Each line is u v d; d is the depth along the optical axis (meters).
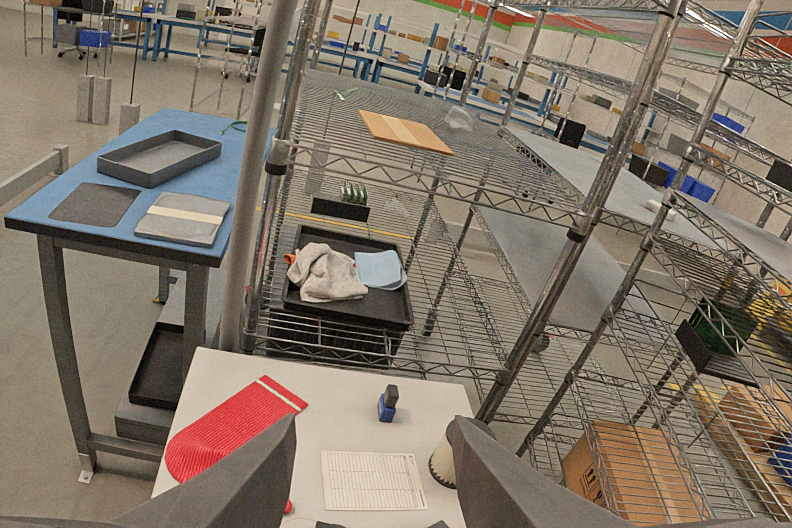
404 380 0.863
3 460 1.100
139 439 1.173
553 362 2.393
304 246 1.281
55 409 1.315
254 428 0.667
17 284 1.740
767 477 1.754
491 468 0.089
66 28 5.345
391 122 1.045
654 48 0.694
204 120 1.554
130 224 0.840
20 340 1.496
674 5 0.650
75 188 0.899
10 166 2.621
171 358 1.371
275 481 0.097
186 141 1.281
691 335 1.072
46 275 0.844
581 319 1.309
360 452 0.688
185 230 0.854
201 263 0.837
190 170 1.138
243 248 0.736
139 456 1.158
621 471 1.074
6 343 1.459
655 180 4.581
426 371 1.013
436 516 0.617
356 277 1.193
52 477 1.117
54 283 0.856
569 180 1.238
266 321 2.069
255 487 0.086
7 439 1.158
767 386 2.198
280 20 0.565
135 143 1.109
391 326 1.057
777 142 4.126
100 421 1.347
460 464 0.108
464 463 0.104
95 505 1.099
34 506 1.028
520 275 1.456
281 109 0.705
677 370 2.662
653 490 1.031
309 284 1.061
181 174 1.103
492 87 8.238
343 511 0.589
